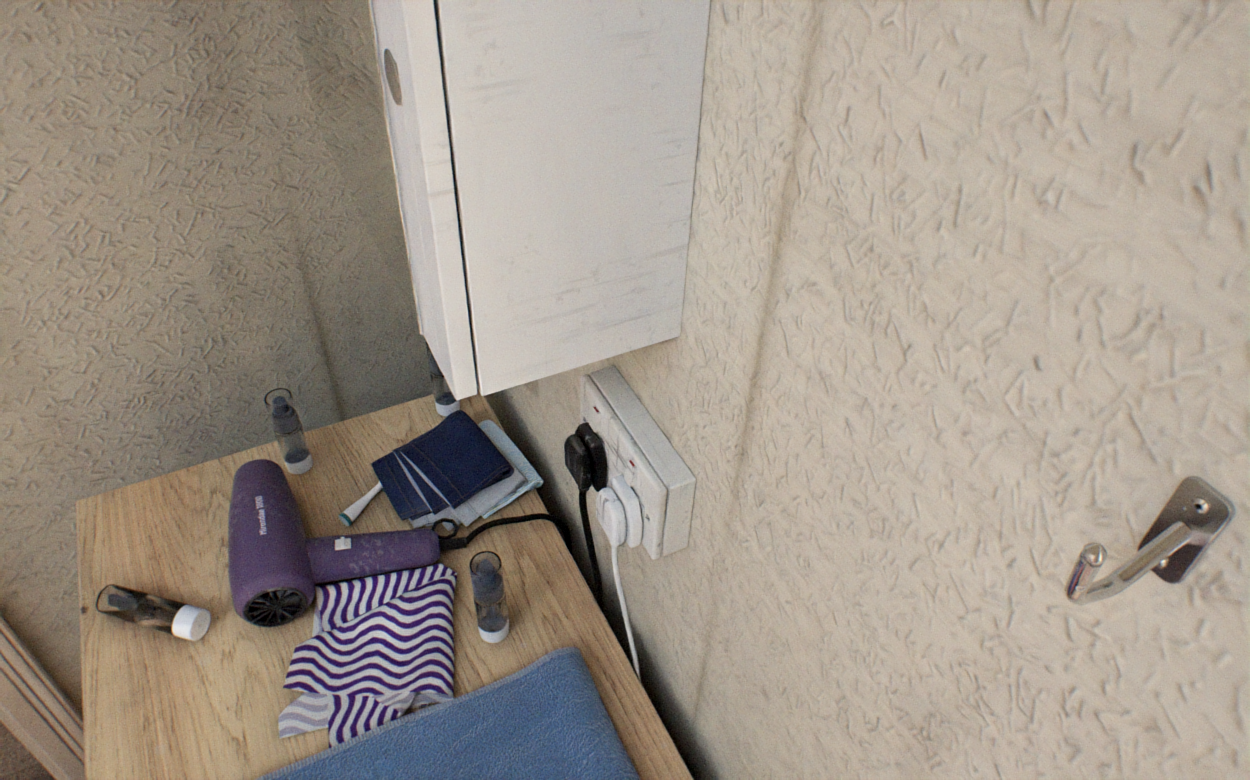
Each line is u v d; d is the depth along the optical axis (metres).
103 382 1.177
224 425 1.369
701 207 0.551
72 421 1.168
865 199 0.406
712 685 0.778
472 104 0.450
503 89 0.453
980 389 0.372
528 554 0.987
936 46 0.341
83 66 0.981
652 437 0.710
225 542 0.990
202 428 1.339
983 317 0.359
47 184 1.009
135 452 1.266
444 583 0.928
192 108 1.099
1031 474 0.359
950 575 0.426
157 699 0.849
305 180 1.277
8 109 0.945
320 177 1.295
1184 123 0.262
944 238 0.366
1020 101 0.313
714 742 0.816
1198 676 0.312
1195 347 0.279
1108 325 0.306
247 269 1.271
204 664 0.877
